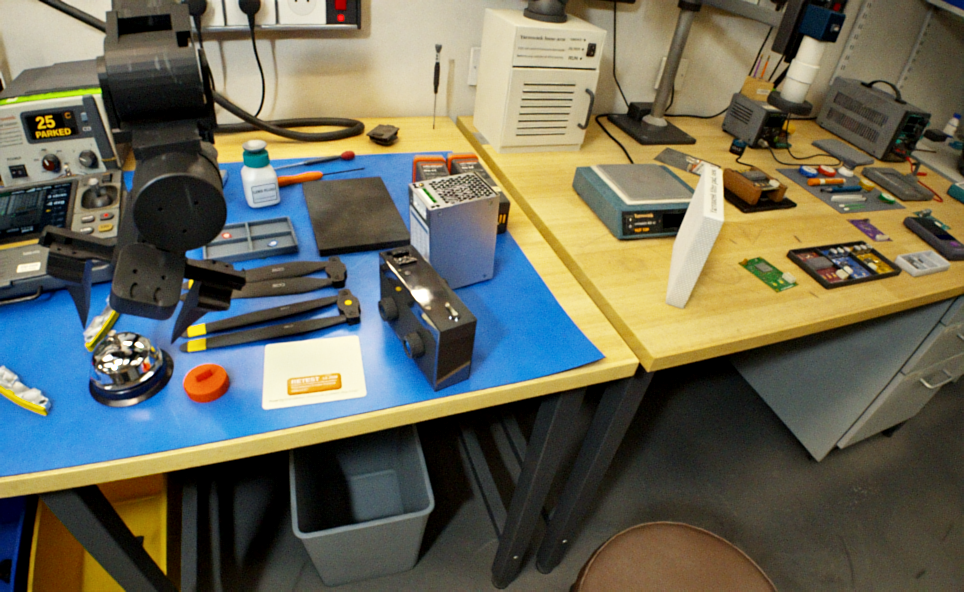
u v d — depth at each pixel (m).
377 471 1.281
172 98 0.340
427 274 0.540
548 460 0.775
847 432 1.325
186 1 0.778
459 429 1.209
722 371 1.720
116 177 0.660
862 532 1.283
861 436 1.354
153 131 0.347
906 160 1.366
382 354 0.564
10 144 0.695
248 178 0.728
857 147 1.408
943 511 1.347
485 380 0.551
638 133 1.171
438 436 1.394
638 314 0.674
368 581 1.082
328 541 0.892
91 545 0.546
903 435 1.572
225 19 0.853
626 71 1.236
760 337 0.674
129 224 0.391
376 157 0.942
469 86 1.131
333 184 0.821
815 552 1.231
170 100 0.341
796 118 1.517
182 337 0.547
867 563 1.212
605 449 0.818
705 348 0.639
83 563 1.001
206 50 0.905
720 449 1.464
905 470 1.459
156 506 1.135
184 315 0.472
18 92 0.704
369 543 0.945
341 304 0.601
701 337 0.652
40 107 0.686
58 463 0.413
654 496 1.323
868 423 1.294
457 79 1.112
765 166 1.158
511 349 0.593
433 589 1.086
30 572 0.799
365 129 1.043
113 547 0.562
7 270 0.535
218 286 0.465
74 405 0.461
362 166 0.908
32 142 0.707
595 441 0.821
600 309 0.708
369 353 0.562
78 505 0.497
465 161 0.834
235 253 0.652
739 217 0.932
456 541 1.176
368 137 1.013
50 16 0.766
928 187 1.235
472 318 0.494
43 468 0.406
